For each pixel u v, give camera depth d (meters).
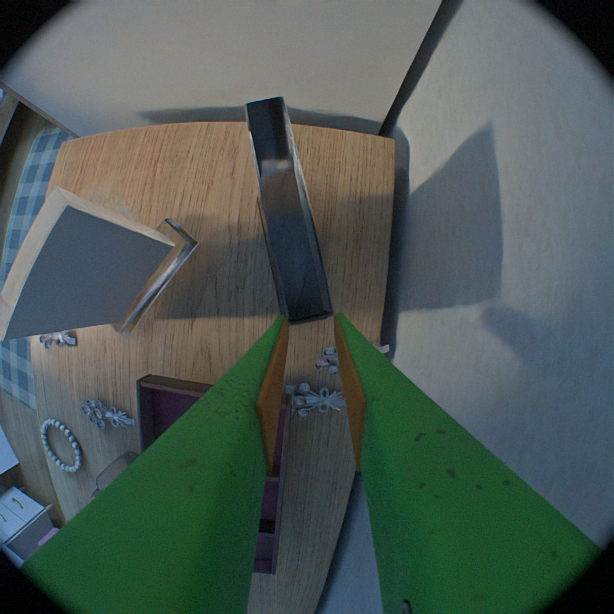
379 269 0.294
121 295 0.241
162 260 0.269
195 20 0.175
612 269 0.061
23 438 1.173
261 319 0.295
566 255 0.086
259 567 0.244
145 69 0.242
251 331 0.295
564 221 0.086
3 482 1.191
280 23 0.188
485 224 0.152
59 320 0.172
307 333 0.296
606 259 0.064
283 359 0.100
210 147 0.286
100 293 0.206
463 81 0.159
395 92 0.279
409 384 0.058
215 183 0.288
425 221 0.250
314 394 0.299
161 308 0.293
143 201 0.288
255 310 0.295
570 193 0.080
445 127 0.201
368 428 0.052
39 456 1.178
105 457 0.301
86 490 0.303
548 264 0.098
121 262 0.206
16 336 0.130
